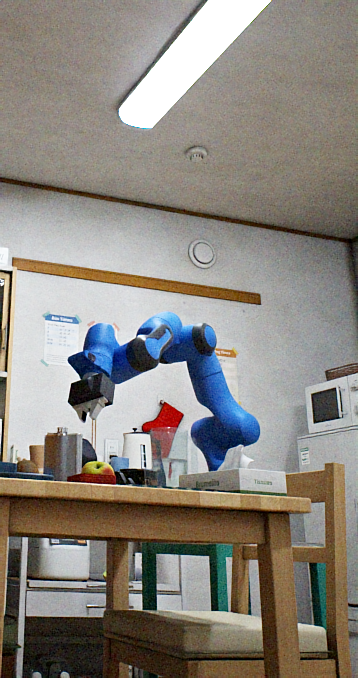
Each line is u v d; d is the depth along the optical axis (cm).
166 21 284.9
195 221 441.8
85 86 327.1
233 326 425.7
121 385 392.9
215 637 159.2
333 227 456.0
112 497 140.3
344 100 329.2
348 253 469.0
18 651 295.2
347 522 351.2
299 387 425.5
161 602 318.4
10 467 160.2
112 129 359.7
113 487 141.0
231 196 422.0
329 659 166.8
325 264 460.6
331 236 468.2
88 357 206.8
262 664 160.7
